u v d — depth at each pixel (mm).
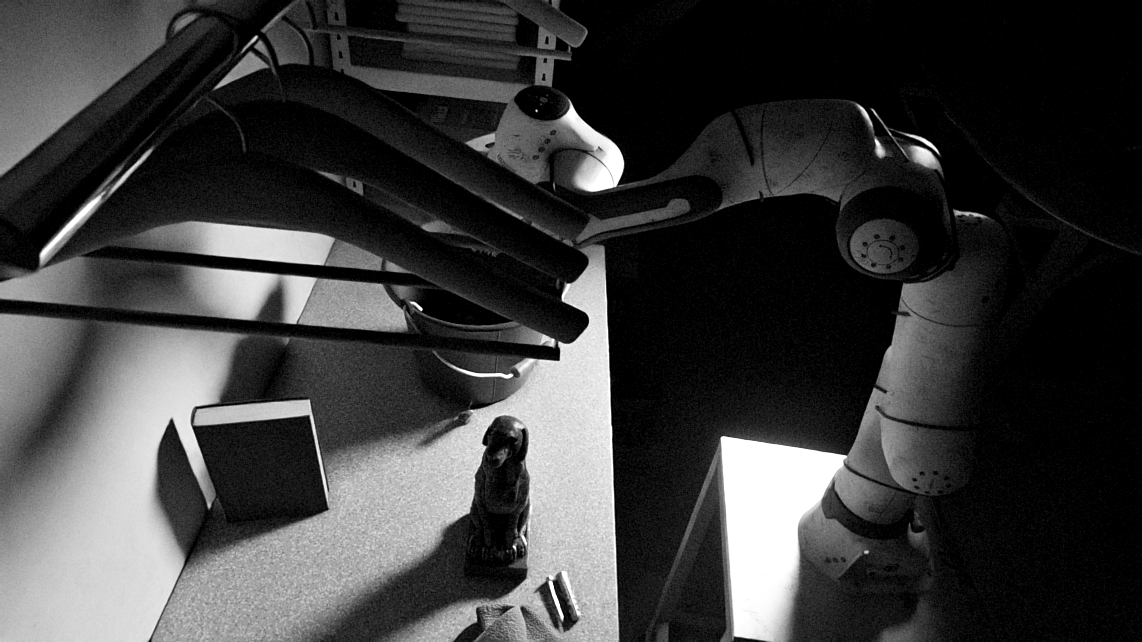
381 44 1557
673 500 2266
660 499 2263
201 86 333
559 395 1328
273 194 428
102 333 765
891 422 920
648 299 3028
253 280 1166
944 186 780
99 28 714
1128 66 3864
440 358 1131
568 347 1429
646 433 2464
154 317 499
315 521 1078
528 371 1311
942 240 748
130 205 434
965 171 4296
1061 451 2620
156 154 490
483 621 938
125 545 849
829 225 3654
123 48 757
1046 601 2140
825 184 804
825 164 779
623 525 2176
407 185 504
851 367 2843
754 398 2651
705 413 2566
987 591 2143
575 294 1560
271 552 1032
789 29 5669
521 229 530
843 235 767
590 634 993
